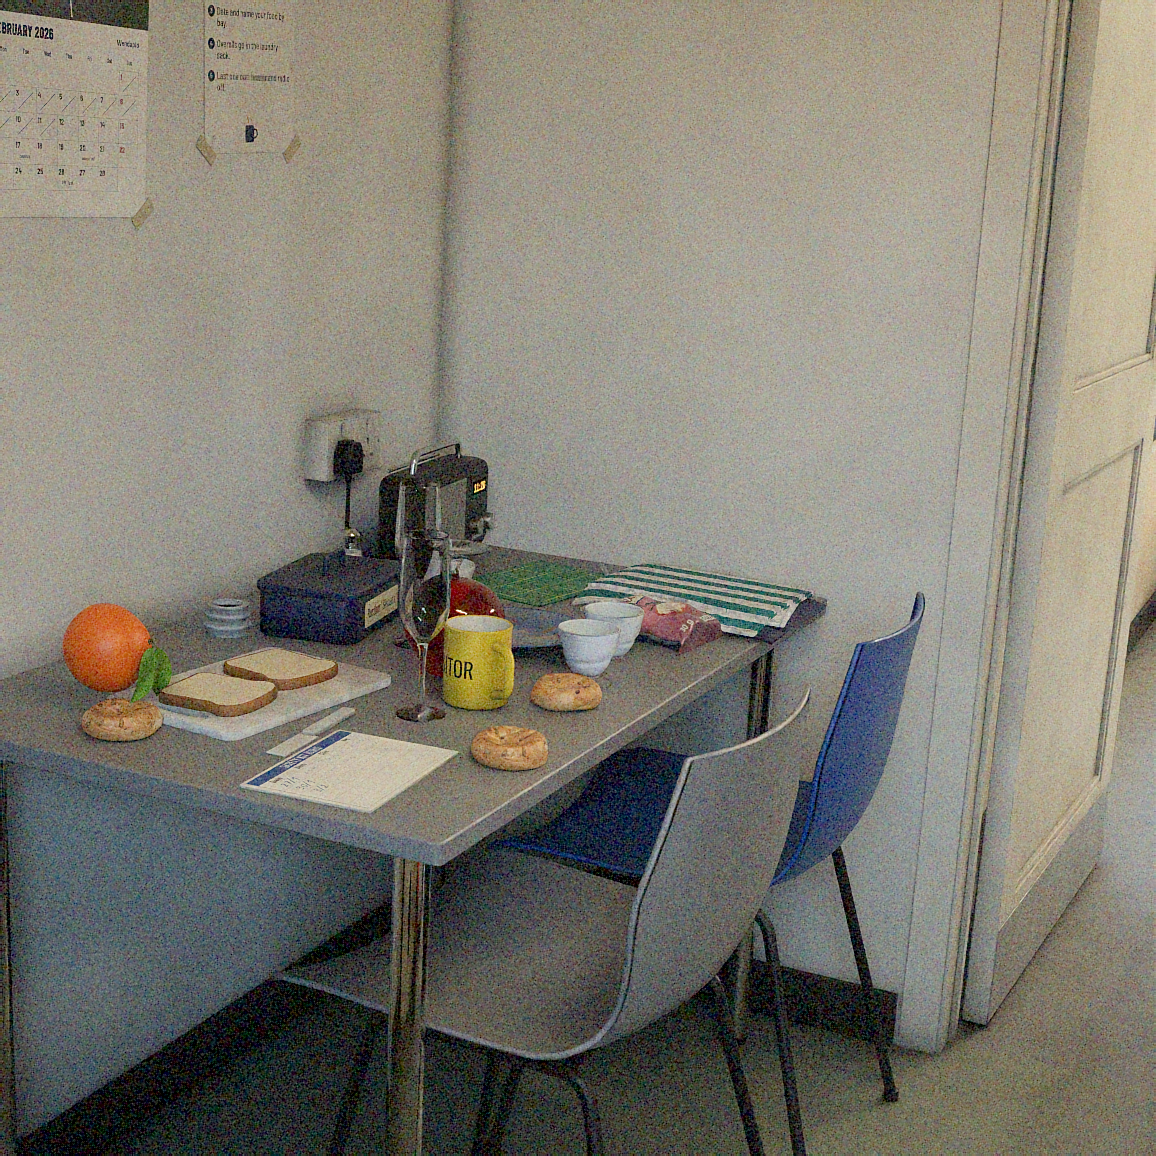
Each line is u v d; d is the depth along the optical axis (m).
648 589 2.679
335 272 2.762
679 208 2.861
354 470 2.763
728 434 2.897
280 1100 2.693
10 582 2.215
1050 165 2.666
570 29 2.882
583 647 2.296
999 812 2.956
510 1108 2.565
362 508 2.934
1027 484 2.838
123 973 2.536
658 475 2.962
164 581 2.493
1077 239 2.743
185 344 2.458
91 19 2.193
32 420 2.209
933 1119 2.740
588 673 2.318
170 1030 2.659
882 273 2.743
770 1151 2.629
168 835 2.586
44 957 2.375
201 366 2.497
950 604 2.790
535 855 3.196
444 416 3.110
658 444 2.951
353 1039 2.889
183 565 2.527
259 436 2.646
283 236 2.626
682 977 1.946
